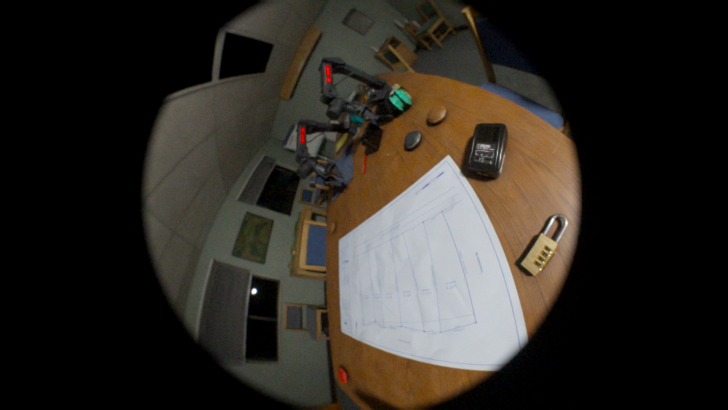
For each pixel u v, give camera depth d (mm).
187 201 815
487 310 116
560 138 66
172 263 537
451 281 195
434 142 338
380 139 615
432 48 1508
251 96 1426
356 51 2027
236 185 2140
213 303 873
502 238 144
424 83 432
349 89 2810
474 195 212
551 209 81
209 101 679
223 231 1570
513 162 147
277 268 1878
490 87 347
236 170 2060
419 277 260
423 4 740
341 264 580
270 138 3464
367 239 477
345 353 323
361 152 777
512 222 135
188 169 744
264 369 696
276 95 2343
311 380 865
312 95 2802
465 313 143
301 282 1977
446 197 270
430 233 280
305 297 1842
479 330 107
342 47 1921
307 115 3227
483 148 178
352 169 801
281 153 3422
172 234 582
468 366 80
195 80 386
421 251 283
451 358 110
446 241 239
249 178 2381
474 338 105
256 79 1265
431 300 210
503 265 127
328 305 561
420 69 1715
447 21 868
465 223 215
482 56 270
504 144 150
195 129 666
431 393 81
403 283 288
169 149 429
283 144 2907
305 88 2615
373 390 159
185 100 400
